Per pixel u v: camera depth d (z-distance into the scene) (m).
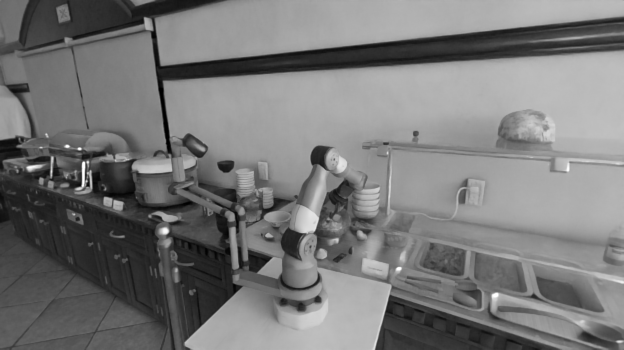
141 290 1.915
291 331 0.740
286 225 1.282
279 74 1.772
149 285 1.841
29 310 2.117
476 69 1.266
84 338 1.860
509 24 1.177
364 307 0.819
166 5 2.060
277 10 1.684
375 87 1.500
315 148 0.781
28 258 2.817
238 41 1.872
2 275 2.549
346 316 0.787
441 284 0.959
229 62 1.926
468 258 1.098
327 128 1.689
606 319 0.798
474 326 0.843
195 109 2.213
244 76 1.910
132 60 2.443
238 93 1.967
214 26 1.944
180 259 1.597
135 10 2.226
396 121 1.484
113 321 1.998
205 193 0.865
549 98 1.165
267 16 1.726
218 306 1.519
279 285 0.765
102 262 2.128
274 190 1.995
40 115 3.618
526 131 0.975
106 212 1.844
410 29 1.360
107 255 2.061
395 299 0.924
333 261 1.106
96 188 2.274
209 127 2.180
